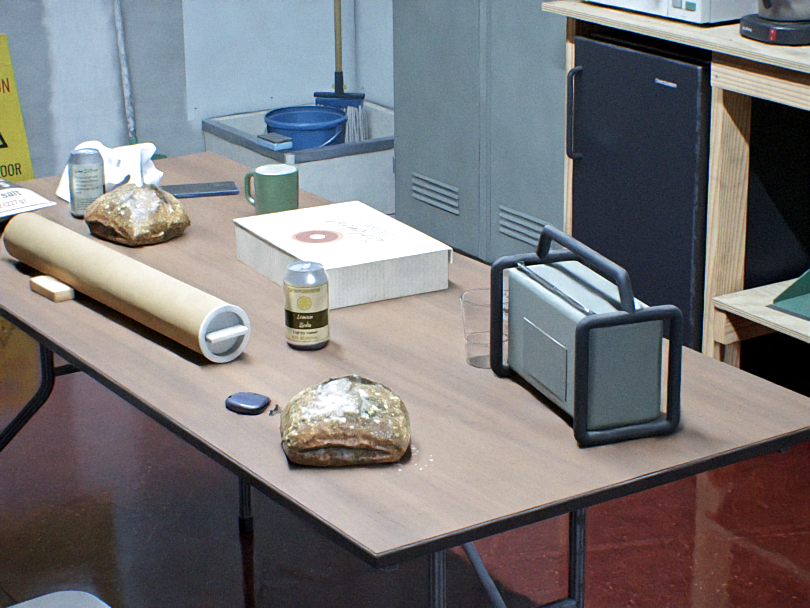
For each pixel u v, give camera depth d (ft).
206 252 11.090
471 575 12.607
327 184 20.269
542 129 16.970
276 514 13.543
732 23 14.861
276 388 9.007
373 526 7.562
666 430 8.406
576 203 16.127
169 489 13.972
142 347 9.567
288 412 8.225
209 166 12.975
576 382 8.198
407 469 8.090
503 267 8.938
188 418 8.663
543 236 8.900
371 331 9.755
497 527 7.626
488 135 17.697
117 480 14.136
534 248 17.396
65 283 10.361
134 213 11.172
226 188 12.303
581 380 8.186
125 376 9.181
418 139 18.725
